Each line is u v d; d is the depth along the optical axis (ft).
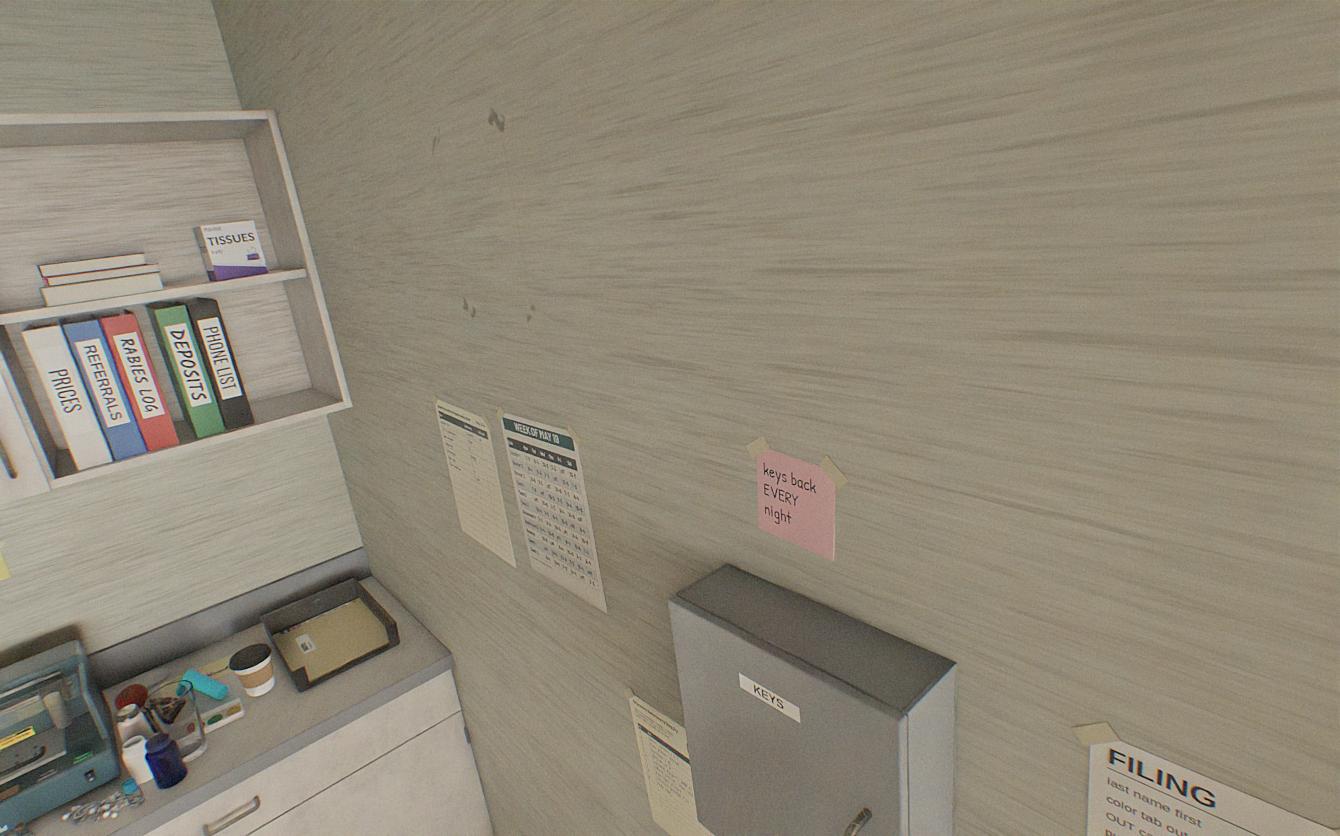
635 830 3.766
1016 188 1.371
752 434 2.160
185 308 4.895
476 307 3.388
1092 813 1.635
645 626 3.023
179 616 5.974
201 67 5.486
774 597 2.200
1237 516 1.247
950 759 1.878
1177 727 1.433
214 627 6.104
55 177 4.996
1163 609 1.388
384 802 5.472
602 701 3.599
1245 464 1.216
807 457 2.011
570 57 2.302
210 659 5.879
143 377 4.790
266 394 6.110
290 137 4.908
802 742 1.947
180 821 4.535
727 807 2.369
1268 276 1.121
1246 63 1.069
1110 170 1.242
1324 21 0.995
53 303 4.435
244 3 4.828
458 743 5.837
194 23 5.416
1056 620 1.568
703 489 2.429
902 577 1.871
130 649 5.721
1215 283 1.175
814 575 2.129
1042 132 1.307
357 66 3.655
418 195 3.532
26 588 5.282
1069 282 1.347
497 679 4.850
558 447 3.148
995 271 1.450
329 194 4.608
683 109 1.986
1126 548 1.408
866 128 1.577
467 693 5.561
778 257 1.881
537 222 2.748
